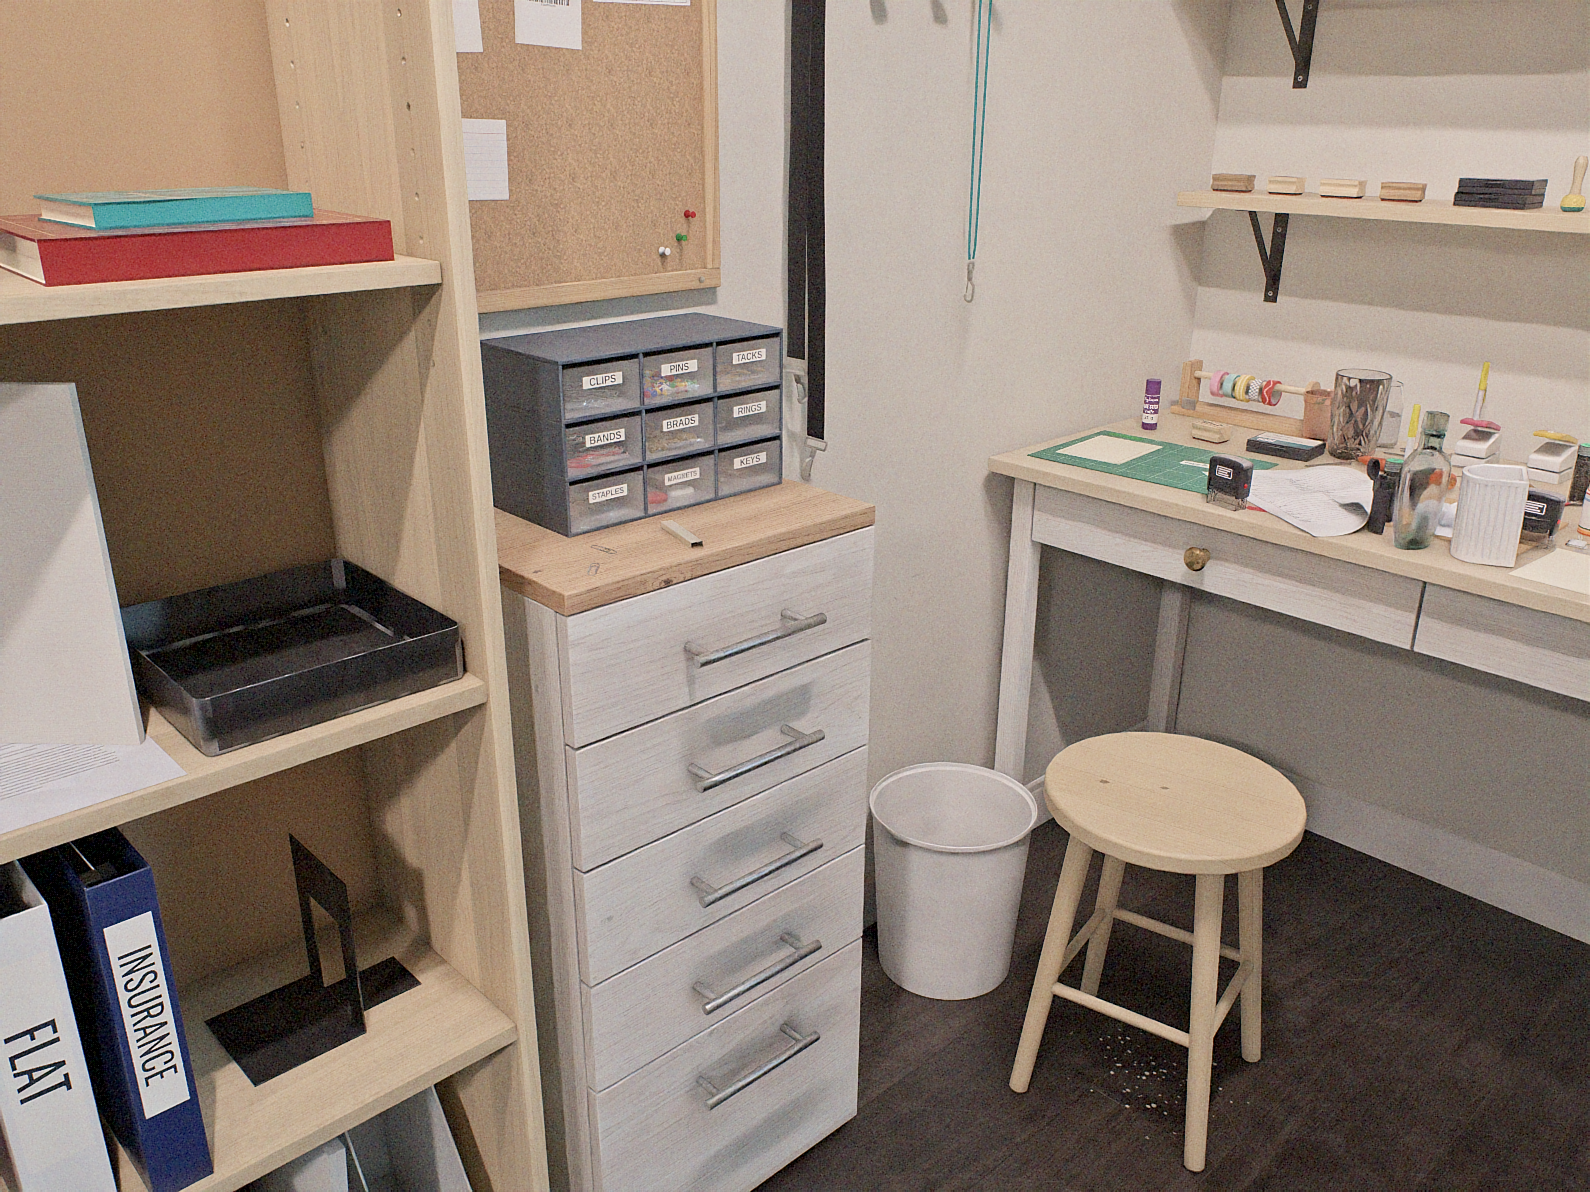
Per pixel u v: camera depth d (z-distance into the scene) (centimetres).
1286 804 159.1
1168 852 148.8
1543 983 197.9
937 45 168.8
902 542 191.5
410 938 135.8
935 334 184.0
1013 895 189.9
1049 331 202.6
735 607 128.5
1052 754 238.5
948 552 199.9
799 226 154.1
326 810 134.2
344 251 95.7
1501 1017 190.4
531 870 131.7
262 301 115.8
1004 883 186.7
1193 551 175.3
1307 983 197.4
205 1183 105.0
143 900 95.5
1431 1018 190.1
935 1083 176.7
